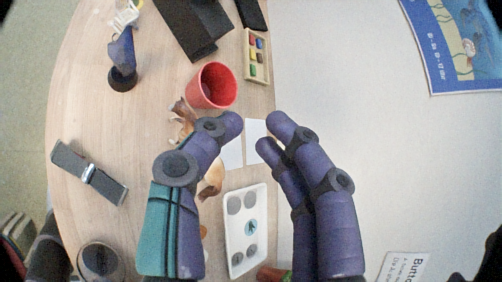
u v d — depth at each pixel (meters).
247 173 0.545
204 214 0.421
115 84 0.269
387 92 0.397
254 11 0.595
